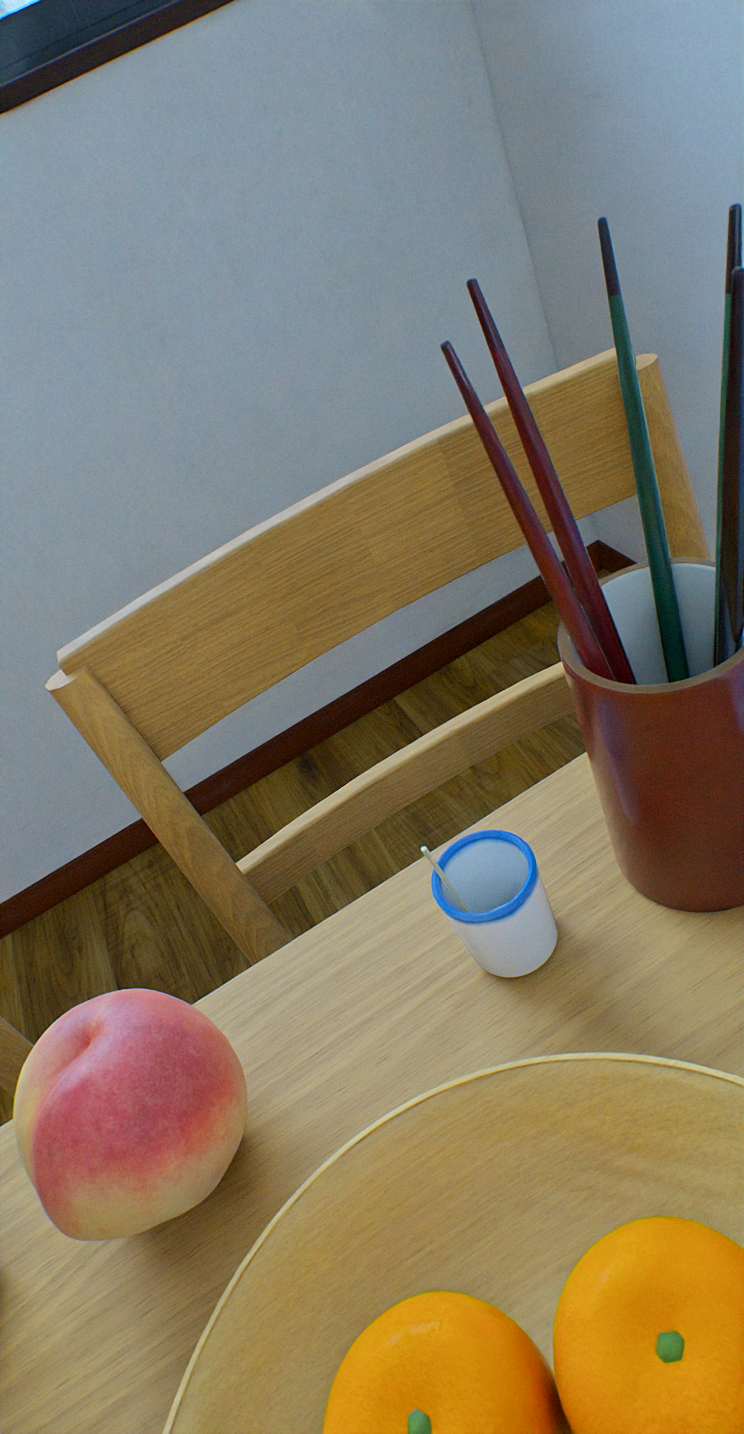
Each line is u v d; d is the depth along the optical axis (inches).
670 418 20.87
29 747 53.02
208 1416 9.87
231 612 20.55
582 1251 10.60
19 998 54.48
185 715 21.20
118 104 39.19
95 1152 10.96
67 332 42.85
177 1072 11.62
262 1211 12.41
